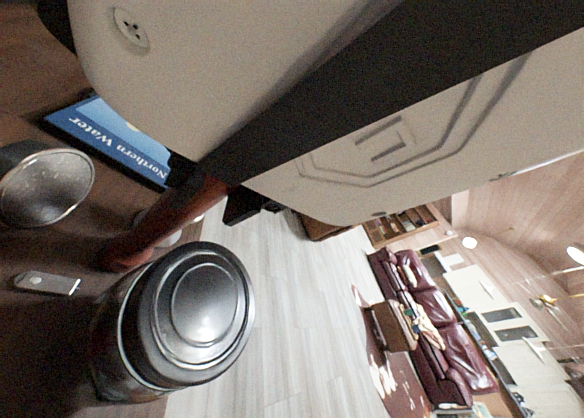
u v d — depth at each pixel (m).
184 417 0.613
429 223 5.096
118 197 0.226
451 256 6.927
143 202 0.247
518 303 5.432
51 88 0.225
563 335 4.978
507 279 6.007
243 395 0.788
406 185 0.054
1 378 0.120
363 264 3.705
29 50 0.226
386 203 0.065
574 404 4.198
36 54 0.230
